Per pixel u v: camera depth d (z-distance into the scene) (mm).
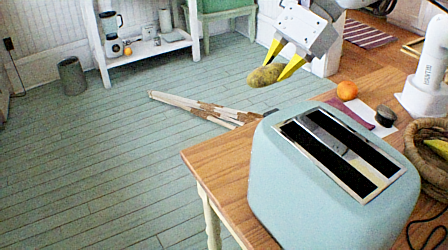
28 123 2119
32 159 1793
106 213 1459
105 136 1961
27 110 2267
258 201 511
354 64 2651
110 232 1368
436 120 647
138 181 1634
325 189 356
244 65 2682
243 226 536
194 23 2566
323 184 363
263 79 555
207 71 2619
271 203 469
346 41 3093
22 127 2081
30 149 1873
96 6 2550
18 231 1349
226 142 726
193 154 697
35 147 1889
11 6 2159
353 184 390
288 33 549
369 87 901
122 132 1988
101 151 1842
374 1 471
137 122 2071
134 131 1992
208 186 618
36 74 2540
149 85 2472
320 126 497
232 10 2727
